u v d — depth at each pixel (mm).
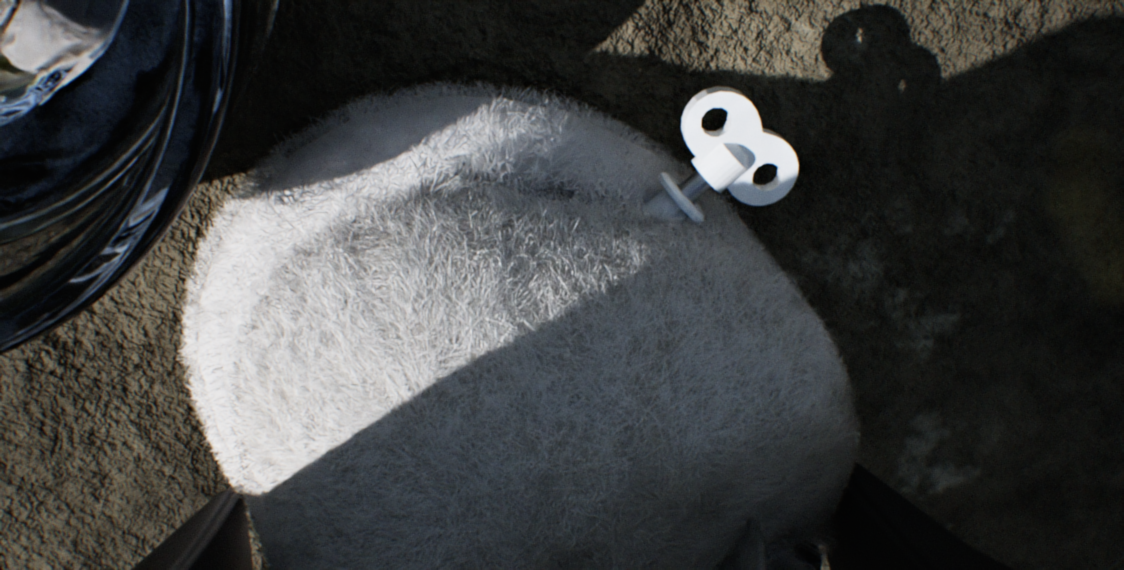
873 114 136
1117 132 139
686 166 137
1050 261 147
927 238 144
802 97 134
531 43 129
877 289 146
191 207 134
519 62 129
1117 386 156
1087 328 152
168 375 144
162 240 136
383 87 130
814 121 135
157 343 142
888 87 134
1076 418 158
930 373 153
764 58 131
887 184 140
